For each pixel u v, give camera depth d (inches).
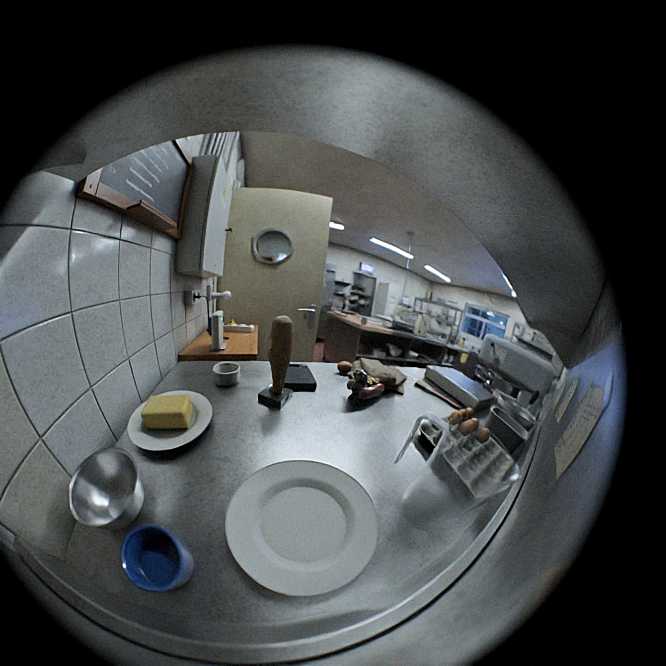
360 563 4.84
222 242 28.61
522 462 5.44
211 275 30.60
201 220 17.17
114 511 4.99
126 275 10.32
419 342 113.99
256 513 7.40
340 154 28.05
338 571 4.64
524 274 4.54
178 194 12.39
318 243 43.33
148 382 17.19
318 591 3.79
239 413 15.16
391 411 17.39
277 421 14.82
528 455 5.30
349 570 4.61
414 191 35.85
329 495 8.87
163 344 20.68
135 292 12.51
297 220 39.11
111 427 10.13
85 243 4.30
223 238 28.61
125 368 12.63
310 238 42.38
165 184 8.93
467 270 87.10
